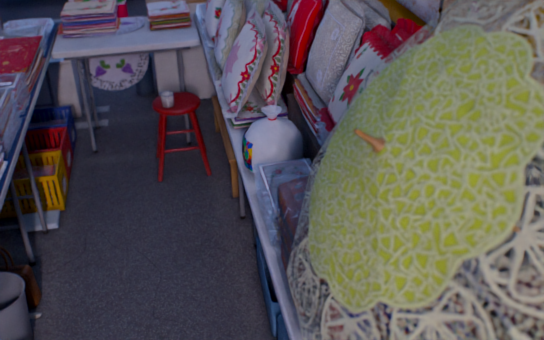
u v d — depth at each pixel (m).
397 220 1.075
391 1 2.571
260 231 2.095
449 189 1.013
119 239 3.335
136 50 3.773
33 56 3.326
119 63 4.406
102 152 4.182
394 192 1.096
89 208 3.602
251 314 2.818
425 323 1.001
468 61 1.124
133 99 4.924
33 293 2.853
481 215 0.963
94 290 2.988
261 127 2.325
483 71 1.083
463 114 1.056
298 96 2.524
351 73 2.003
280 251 1.996
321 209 1.308
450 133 1.055
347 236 1.181
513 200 0.937
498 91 1.032
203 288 2.978
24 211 3.530
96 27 3.924
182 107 3.692
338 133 1.410
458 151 1.027
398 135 1.132
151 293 2.958
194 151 4.157
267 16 2.847
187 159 4.066
